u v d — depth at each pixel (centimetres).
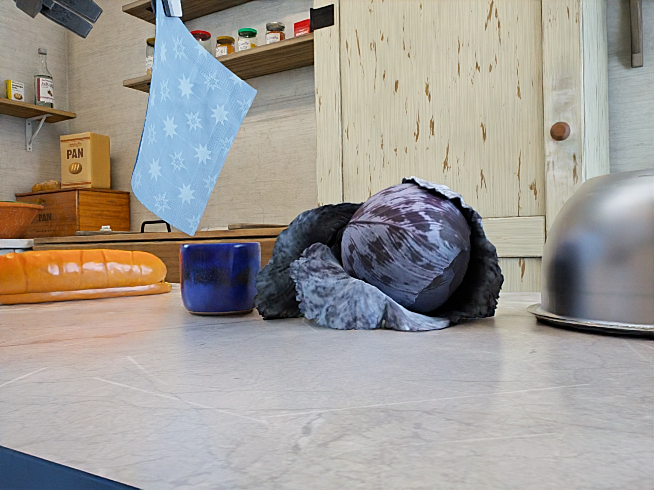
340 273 49.1
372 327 46.6
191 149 56.1
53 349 40.2
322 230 54.9
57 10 73.6
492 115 114.8
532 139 110.8
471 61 116.9
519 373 30.0
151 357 36.5
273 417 23.1
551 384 27.6
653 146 149.7
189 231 56.4
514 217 112.3
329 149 134.2
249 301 58.7
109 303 74.4
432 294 47.9
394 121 126.1
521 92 111.8
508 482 16.4
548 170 108.7
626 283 40.9
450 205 49.2
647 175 42.9
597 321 42.6
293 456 18.8
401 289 47.2
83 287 79.6
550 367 31.3
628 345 37.4
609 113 155.0
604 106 142.5
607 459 18.0
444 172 120.2
